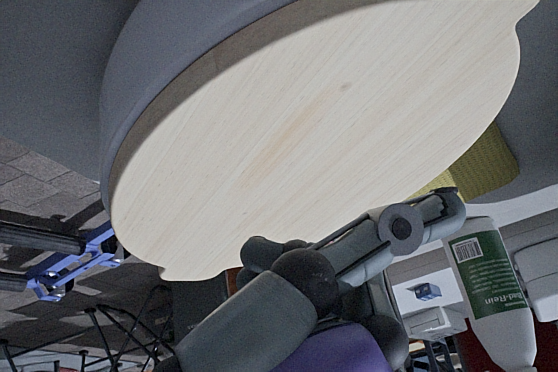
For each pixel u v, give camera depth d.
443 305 1.061
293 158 0.320
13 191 1.948
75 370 4.129
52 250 2.107
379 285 0.196
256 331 0.159
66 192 2.023
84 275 2.701
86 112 0.397
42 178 1.916
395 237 0.186
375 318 0.178
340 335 0.167
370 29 0.239
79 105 0.389
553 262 0.811
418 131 0.323
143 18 0.291
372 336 0.171
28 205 2.047
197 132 0.279
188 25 0.259
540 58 0.455
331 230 0.425
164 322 3.287
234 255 0.429
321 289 0.173
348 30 0.237
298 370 0.158
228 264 0.442
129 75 0.291
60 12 0.318
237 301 0.168
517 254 0.838
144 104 0.278
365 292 0.188
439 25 0.246
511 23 0.255
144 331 3.699
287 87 0.262
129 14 0.329
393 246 0.185
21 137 0.407
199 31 0.252
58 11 0.317
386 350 0.171
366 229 0.187
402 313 1.049
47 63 0.349
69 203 2.094
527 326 0.687
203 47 0.252
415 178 0.376
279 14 0.238
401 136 0.324
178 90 0.259
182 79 0.259
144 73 0.276
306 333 0.166
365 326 0.175
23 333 3.245
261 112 0.275
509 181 0.628
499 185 0.630
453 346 4.014
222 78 0.247
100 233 2.171
